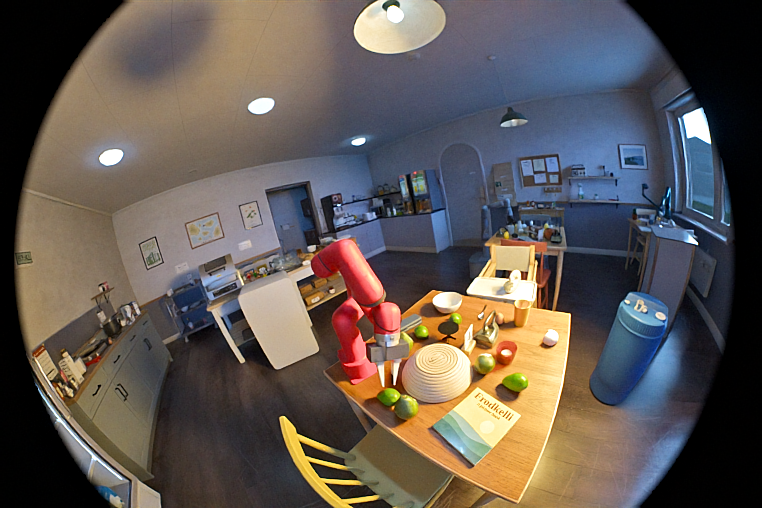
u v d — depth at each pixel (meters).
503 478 0.234
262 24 0.590
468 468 0.294
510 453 0.287
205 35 0.452
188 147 1.620
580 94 1.440
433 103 2.500
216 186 3.062
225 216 3.266
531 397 0.408
